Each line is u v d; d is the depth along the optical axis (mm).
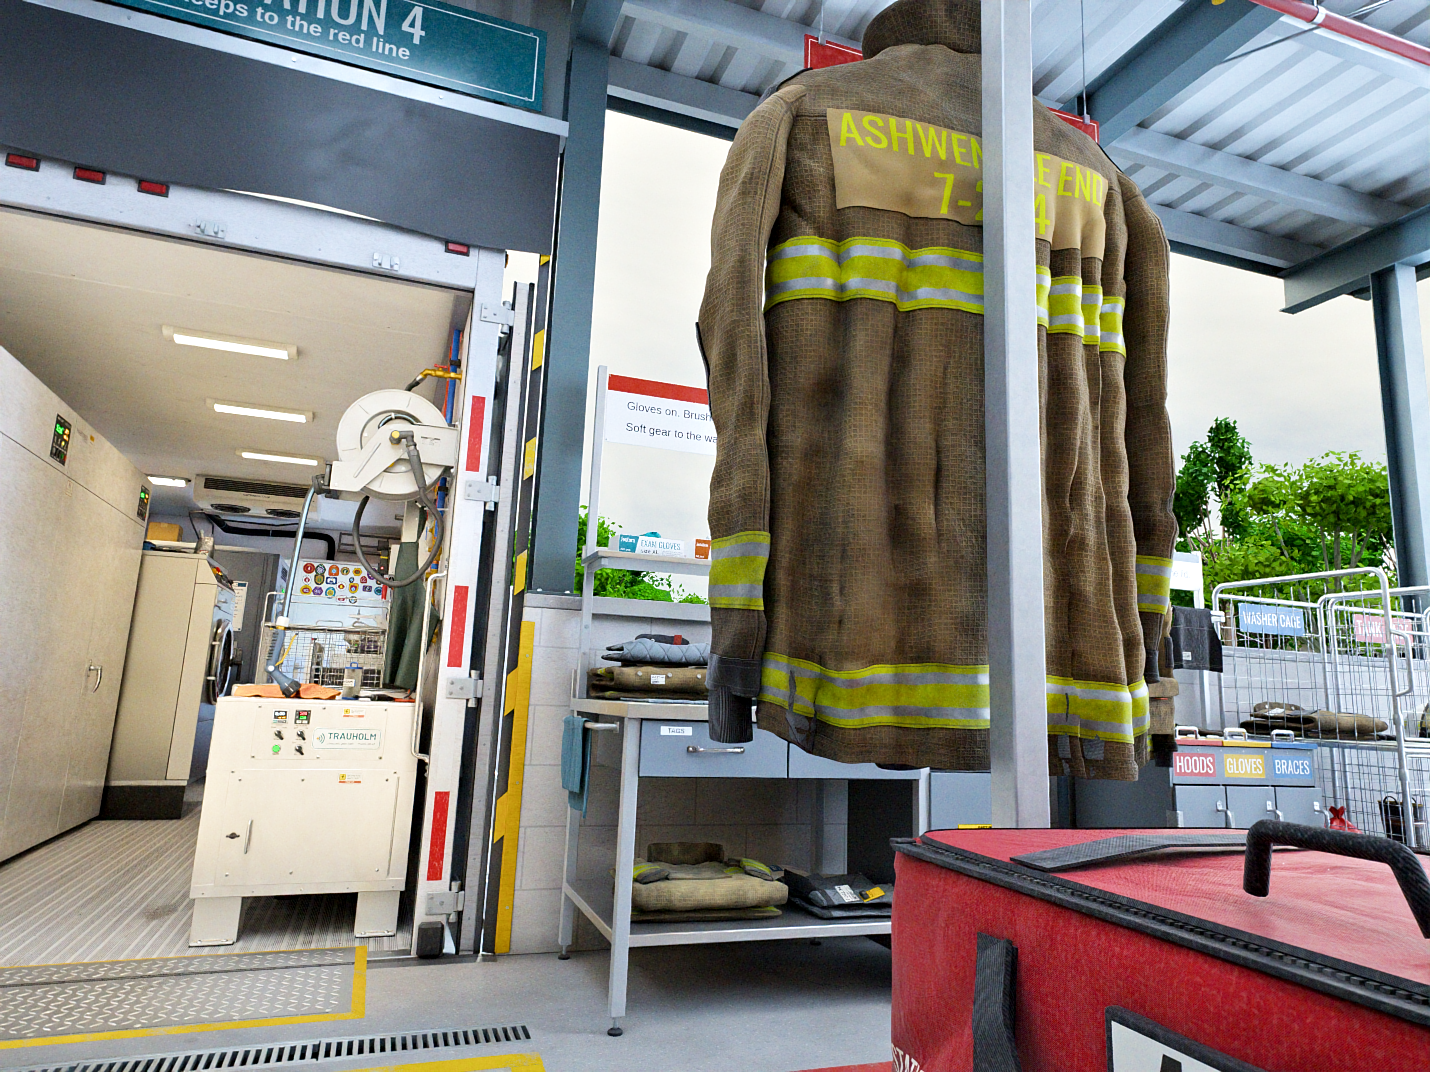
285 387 4951
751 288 962
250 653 7858
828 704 930
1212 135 4874
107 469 4928
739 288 967
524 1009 2542
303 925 3330
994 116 1027
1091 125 3406
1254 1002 413
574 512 3384
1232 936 445
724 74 4535
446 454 3504
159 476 7248
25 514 3908
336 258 3271
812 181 1013
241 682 7801
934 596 965
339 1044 2279
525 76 3576
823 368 988
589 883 3055
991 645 936
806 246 1005
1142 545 1130
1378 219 5313
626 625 3358
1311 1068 387
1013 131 1012
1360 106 4615
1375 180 5233
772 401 991
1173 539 1117
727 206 1009
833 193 1021
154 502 8421
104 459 4861
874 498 955
